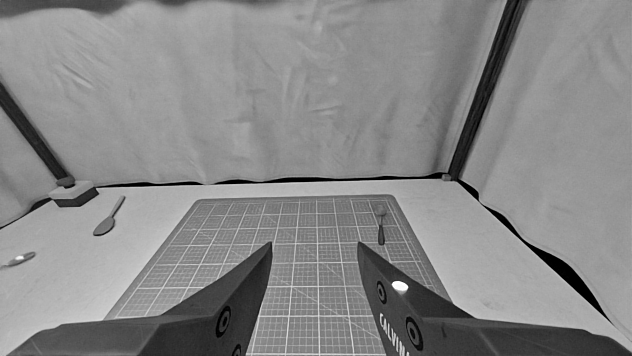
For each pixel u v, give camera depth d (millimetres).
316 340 321
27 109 618
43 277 440
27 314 377
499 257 432
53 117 630
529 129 456
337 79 561
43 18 509
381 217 529
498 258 430
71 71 568
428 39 511
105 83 578
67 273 445
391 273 84
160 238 518
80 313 374
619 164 335
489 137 573
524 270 405
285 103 609
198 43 531
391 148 669
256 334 331
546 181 420
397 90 582
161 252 478
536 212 440
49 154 665
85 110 623
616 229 340
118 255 479
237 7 492
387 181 690
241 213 581
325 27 506
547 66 414
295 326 338
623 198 335
